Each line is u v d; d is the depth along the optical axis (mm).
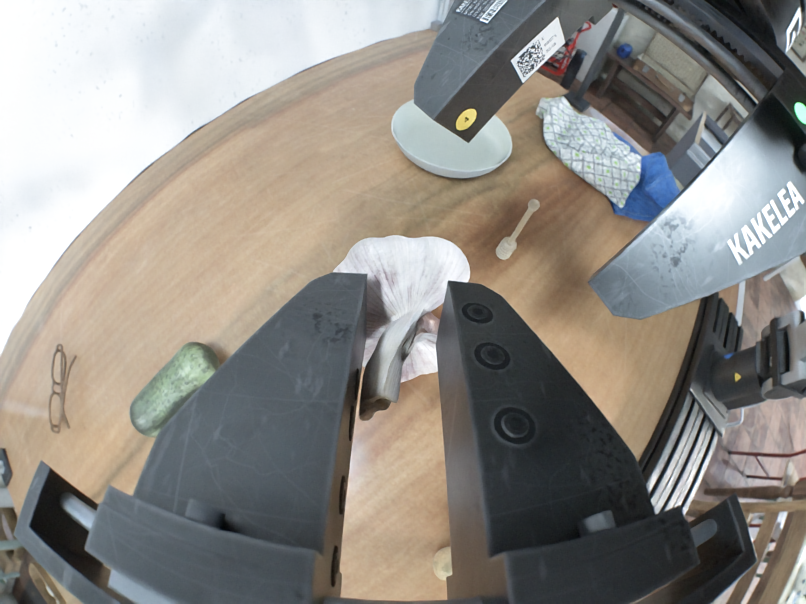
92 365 294
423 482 300
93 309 322
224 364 58
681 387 342
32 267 285
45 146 209
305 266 377
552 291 395
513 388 61
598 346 372
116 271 348
